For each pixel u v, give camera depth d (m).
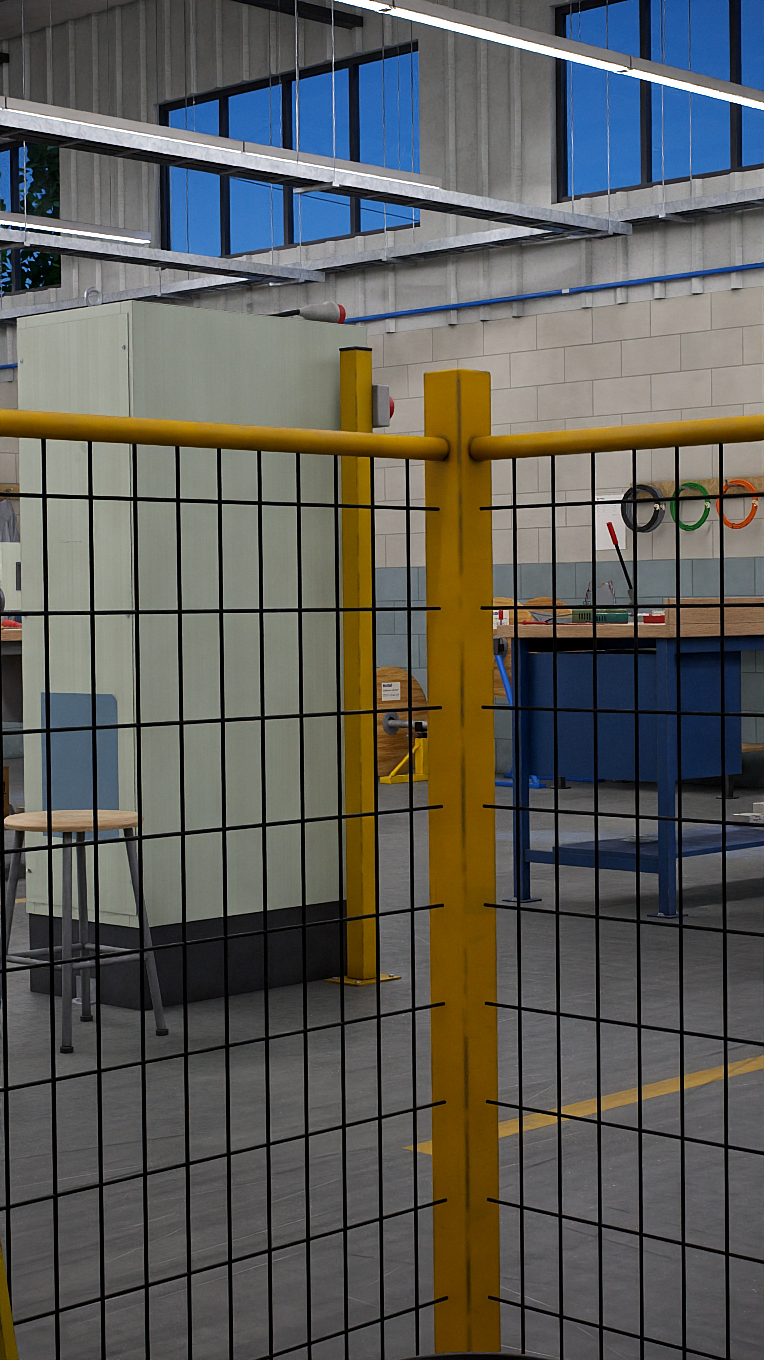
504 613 12.324
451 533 2.308
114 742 5.551
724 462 12.058
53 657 5.708
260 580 2.136
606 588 7.648
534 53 12.880
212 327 5.651
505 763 13.174
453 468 2.303
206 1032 5.227
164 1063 4.875
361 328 6.025
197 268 13.065
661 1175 3.870
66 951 5.028
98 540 5.573
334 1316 3.120
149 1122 4.315
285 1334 3.045
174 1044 5.087
